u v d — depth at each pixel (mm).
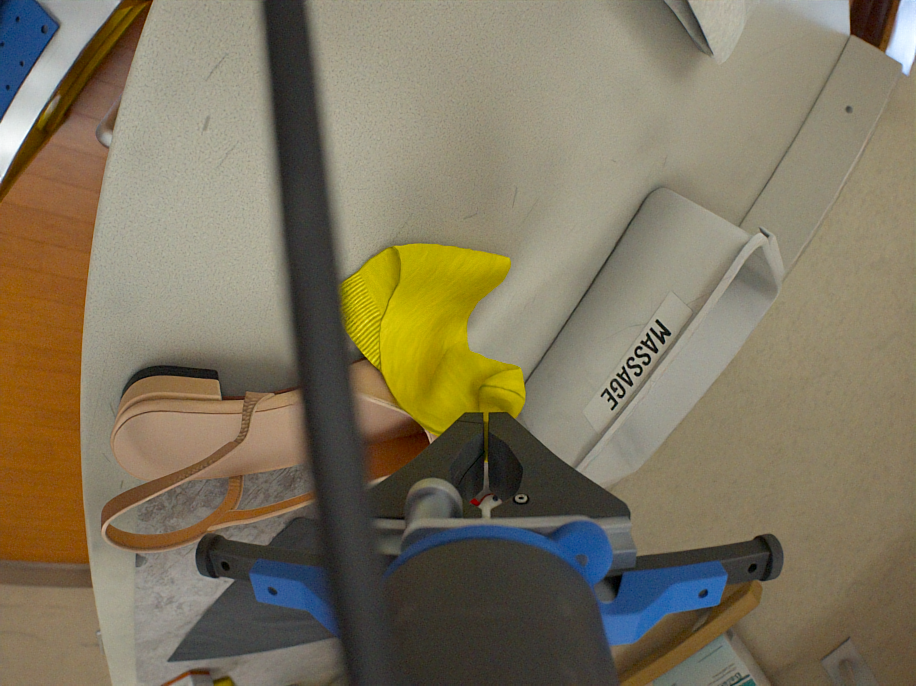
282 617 426
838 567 288
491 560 75
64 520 1177
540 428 332
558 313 316
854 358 310
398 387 224
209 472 193
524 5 154
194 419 170
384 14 134
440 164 188
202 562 106
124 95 106
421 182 189
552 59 178
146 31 98
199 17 104
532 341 322
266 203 158
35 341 808
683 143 265
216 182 142
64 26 268
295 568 104
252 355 200
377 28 136
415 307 229
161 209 136
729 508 387
